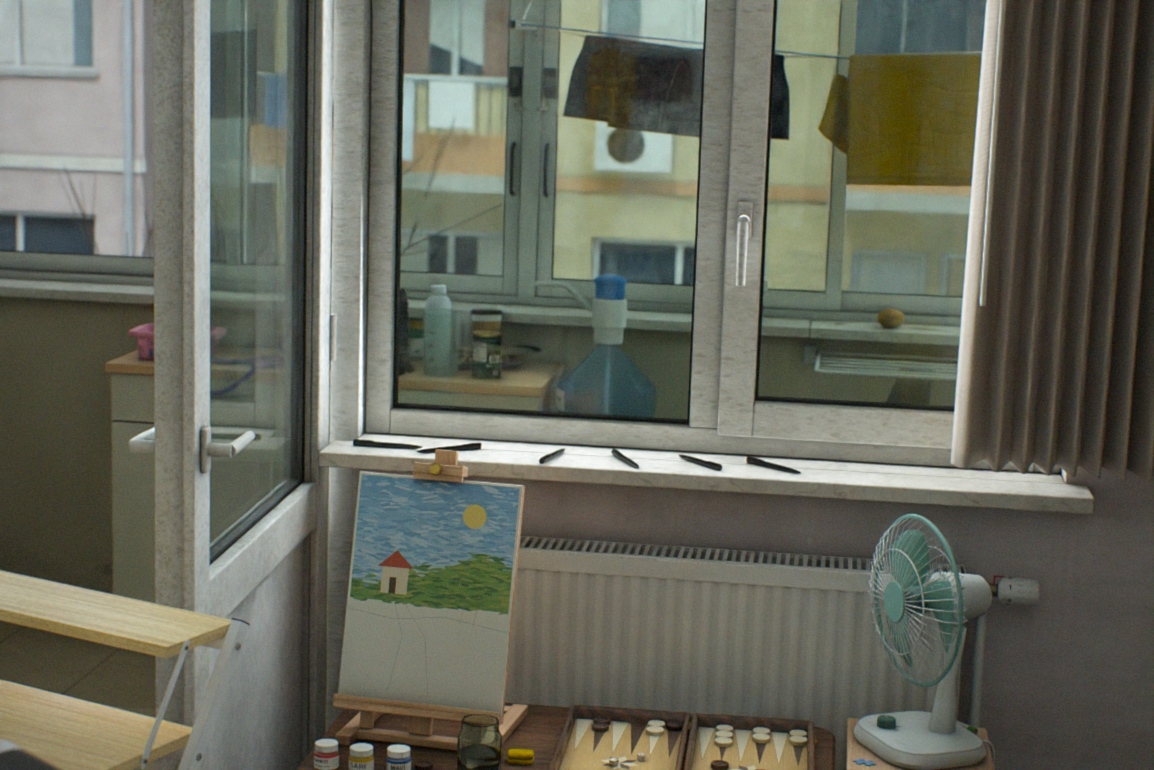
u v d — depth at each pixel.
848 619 3.641
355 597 3.472
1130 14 3.357
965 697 3.762
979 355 3.502
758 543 3.767
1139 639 3.699
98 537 5.772
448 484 3.453
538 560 3.701
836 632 3.651
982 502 3.581
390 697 3.441
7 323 5.702
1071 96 3.404
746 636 3.676
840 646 3.656
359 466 3.729
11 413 5.745
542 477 3.685
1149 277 3.481
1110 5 3.347
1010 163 3.481
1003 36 3.367
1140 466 3.508
